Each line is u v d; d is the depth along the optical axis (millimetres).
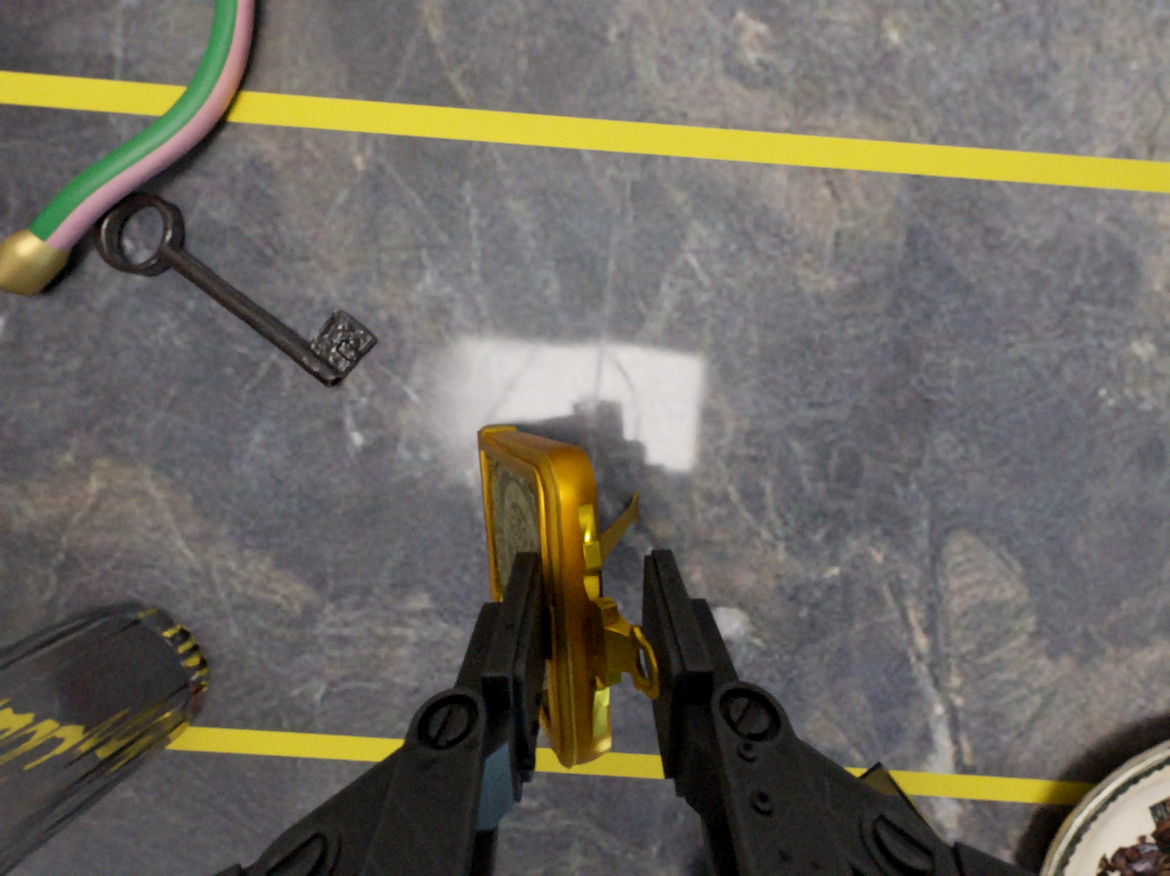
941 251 200
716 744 64
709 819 70
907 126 195
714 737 65
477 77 193
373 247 200
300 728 223
